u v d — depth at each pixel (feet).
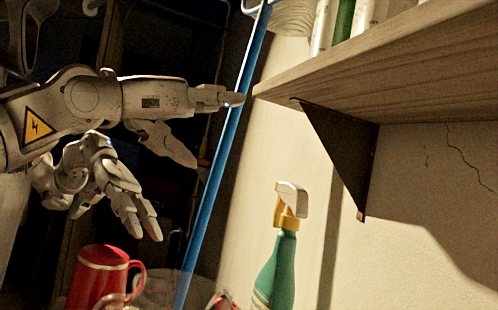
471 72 0.998
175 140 1.445
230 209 5.579
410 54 0.992
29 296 8.403
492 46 0.819
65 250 7.328
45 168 2.461
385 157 2.048
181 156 1.463
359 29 1.609
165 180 12.898
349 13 1.922
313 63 1.445
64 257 7.327
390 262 1.851
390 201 1.937
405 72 1.143
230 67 8.097
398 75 1.189
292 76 1.666
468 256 1.420
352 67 1.238
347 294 2.168
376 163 2.121
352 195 2.156
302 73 1.546
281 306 1.943
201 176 8.082
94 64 7.719
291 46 4.087
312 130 3.103
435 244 1.590
